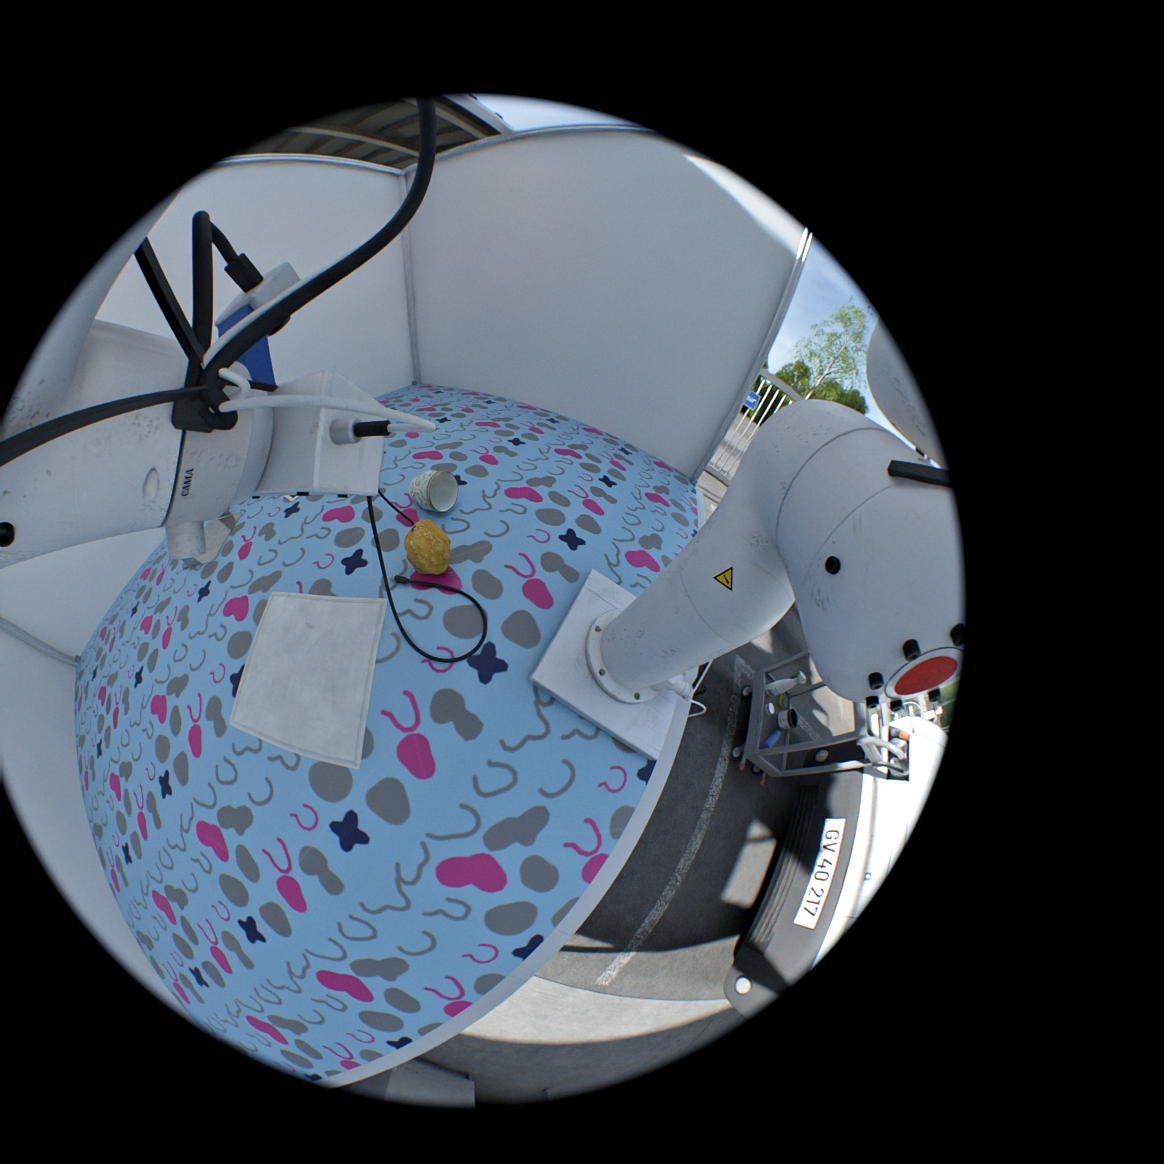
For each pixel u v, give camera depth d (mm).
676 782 827
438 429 611
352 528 406
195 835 139
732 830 605
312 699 261
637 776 216
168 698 232
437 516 417
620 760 229
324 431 76
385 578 285
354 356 632
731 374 281
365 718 255
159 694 231
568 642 287
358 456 102
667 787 822
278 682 268
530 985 333
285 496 472
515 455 534
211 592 339
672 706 240
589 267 281
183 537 63
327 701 262
